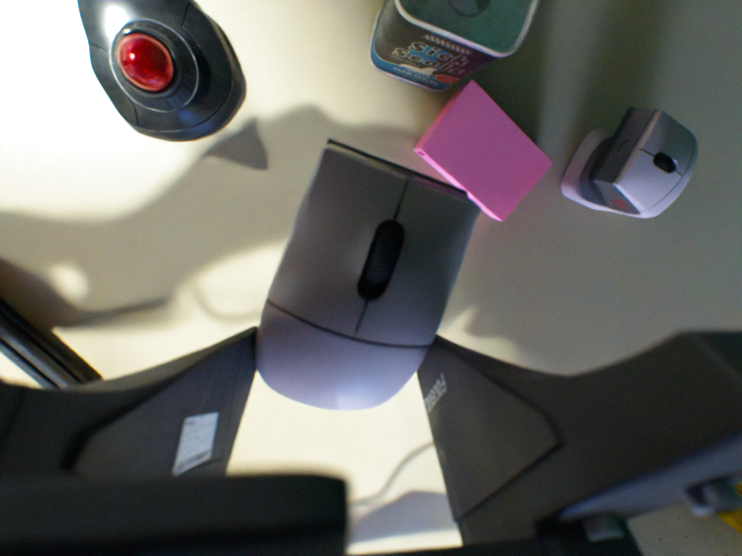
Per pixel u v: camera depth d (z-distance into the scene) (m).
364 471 0.408
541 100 0.280
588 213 0.325
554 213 0.320
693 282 0.377
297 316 0.103
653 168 0.223
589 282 0.355
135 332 0.300
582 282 0.354
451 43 0.170
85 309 0.286
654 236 0.346
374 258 0.092
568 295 0.357
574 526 0.062
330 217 0.094
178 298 0.294
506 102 0.276
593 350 0.392
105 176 0.252
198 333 0.309
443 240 0.099
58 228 0.260
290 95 0.251
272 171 0.268
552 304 0.358
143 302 0.291
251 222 0.280
